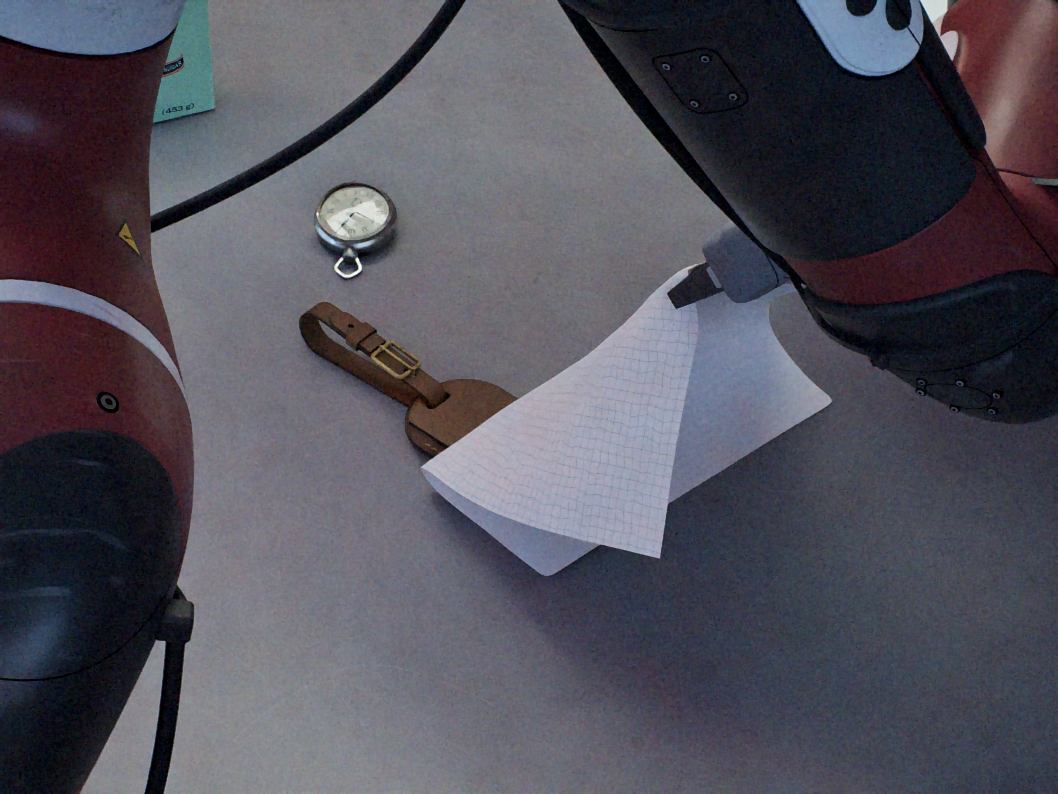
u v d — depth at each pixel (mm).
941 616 1361
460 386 1472
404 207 1607
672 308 1265
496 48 1733
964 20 1004
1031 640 1350
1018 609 1366
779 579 1380
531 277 1559
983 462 1447
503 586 1374
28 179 959
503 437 1381
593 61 1723
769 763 1288
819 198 841
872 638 1349
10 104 961
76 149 976
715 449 1451
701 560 1389
